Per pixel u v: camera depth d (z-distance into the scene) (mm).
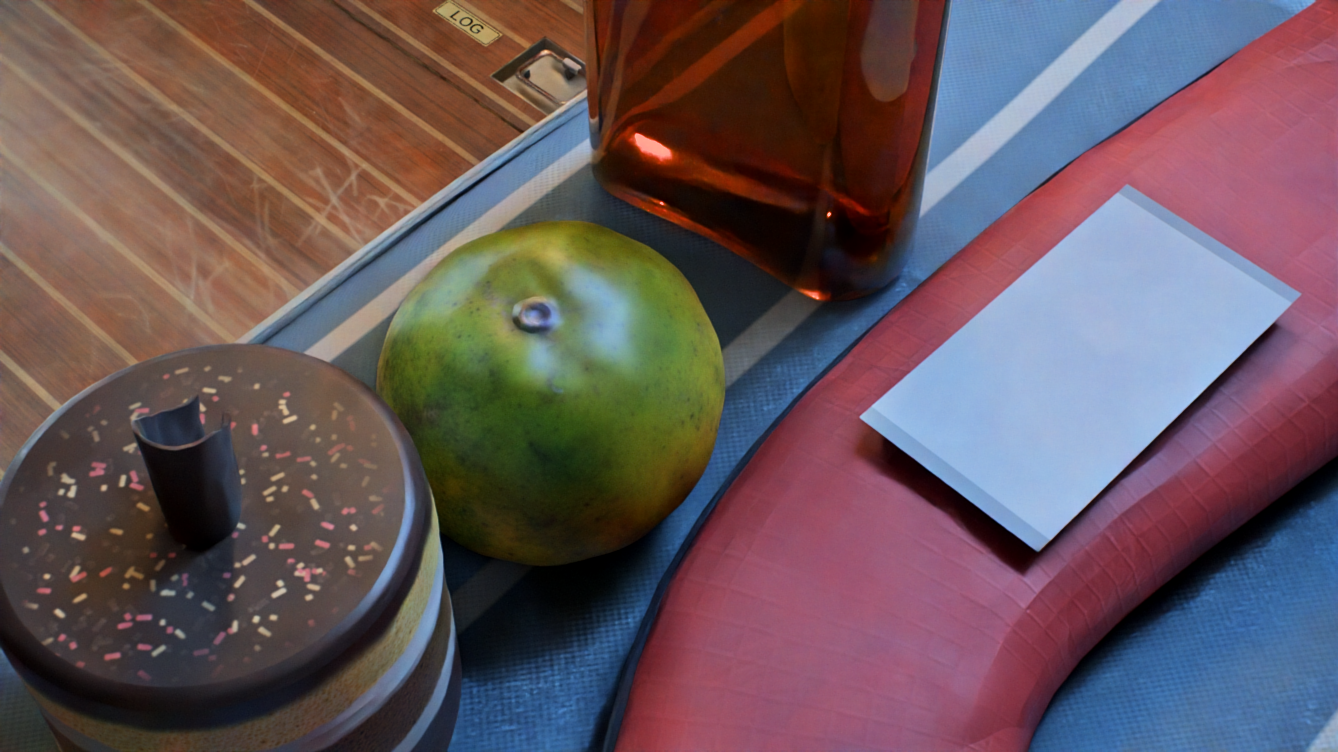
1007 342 425
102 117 1507
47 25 1576
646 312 404
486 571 435
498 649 423
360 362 476
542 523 398
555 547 405
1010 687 383
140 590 341
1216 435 419
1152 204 451
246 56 1551
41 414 1323
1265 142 472
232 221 1437
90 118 1507
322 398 369
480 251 412
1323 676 414
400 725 371
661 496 406
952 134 519
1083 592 398
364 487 355
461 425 393
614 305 401
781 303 481
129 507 353
